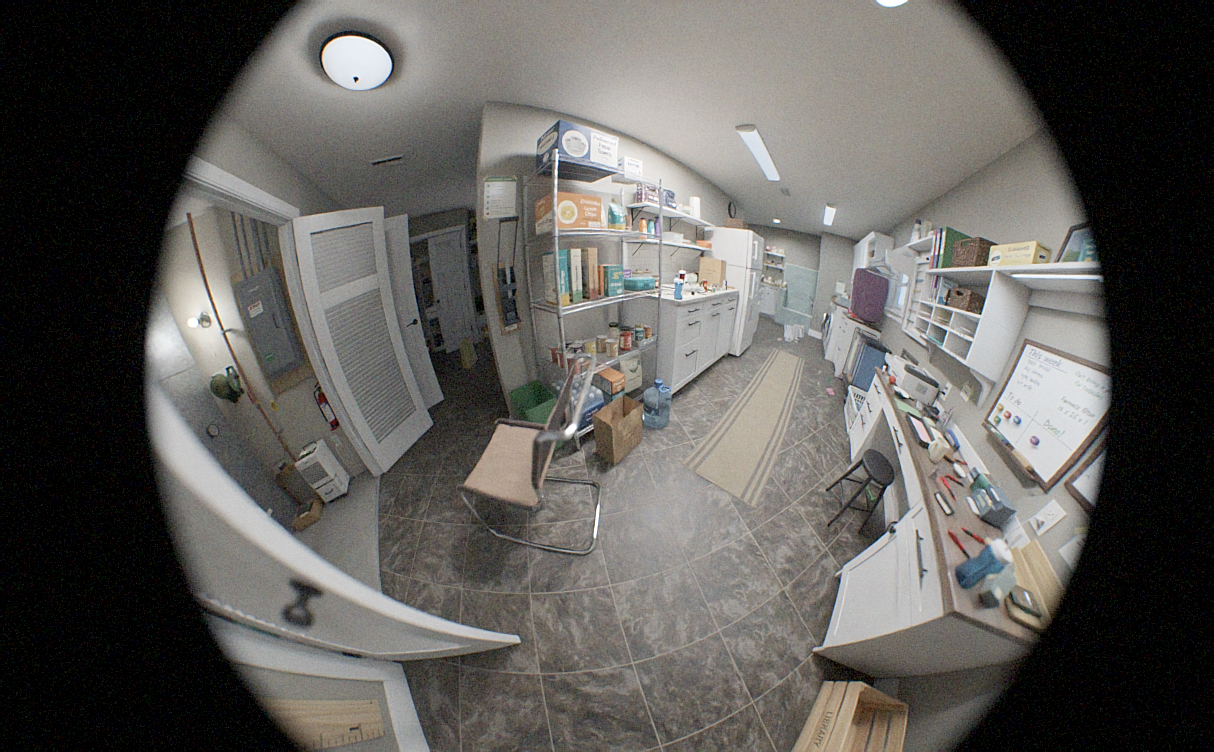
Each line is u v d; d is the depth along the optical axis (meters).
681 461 1.519
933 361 0.600
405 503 0.930
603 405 1.671
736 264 2.510
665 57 0.422
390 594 0.383
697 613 0.648
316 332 0.468
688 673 0.389
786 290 4.887
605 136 0.934
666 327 1.840
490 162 0.831
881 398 0.929
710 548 0.952
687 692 0.310
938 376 0.527
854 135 0.434
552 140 0.800
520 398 1.592
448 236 2.560
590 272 1.263
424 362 1.786
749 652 0.412
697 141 1.367
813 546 0.783
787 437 1.620
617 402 1.615
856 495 0.732
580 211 1.089
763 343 3.544
